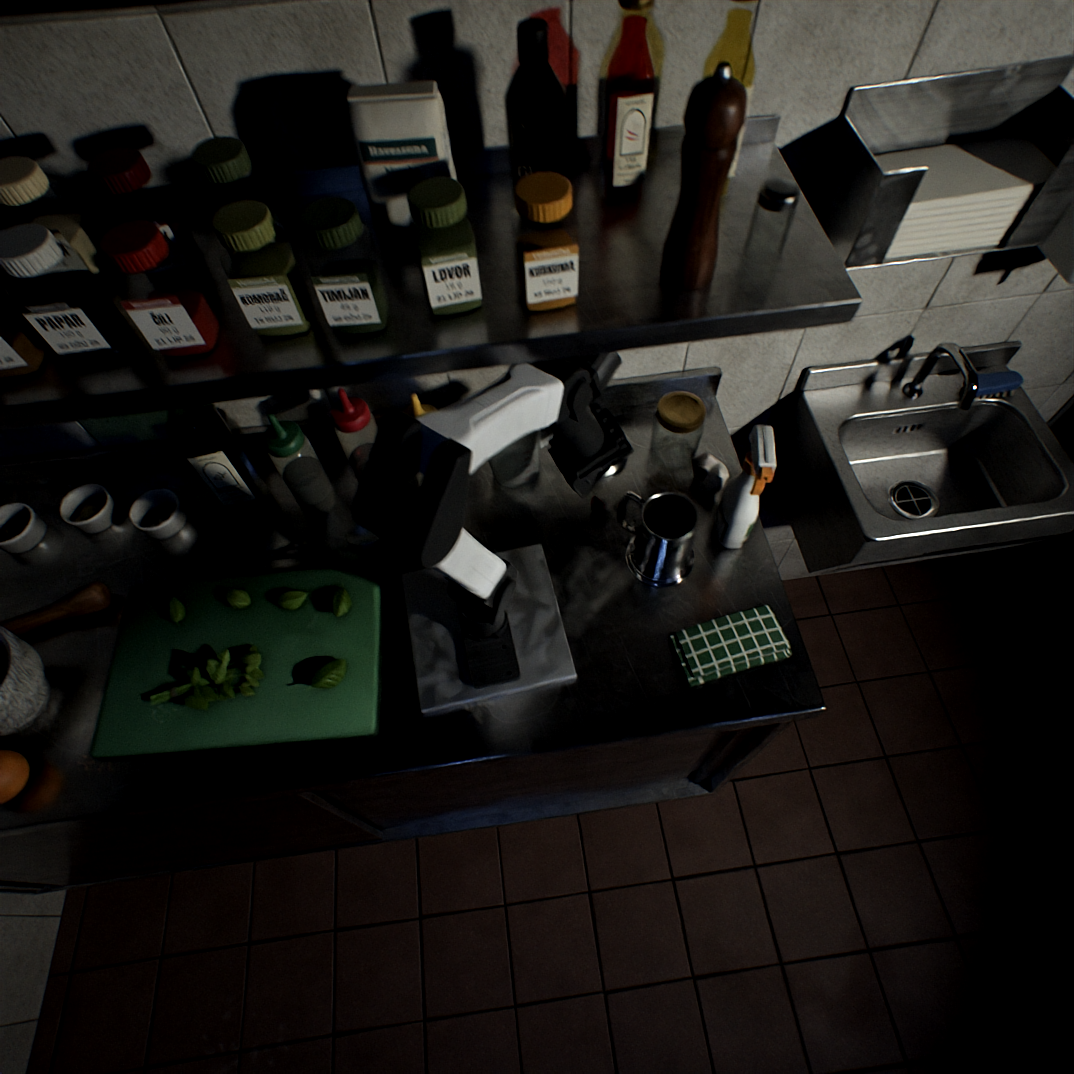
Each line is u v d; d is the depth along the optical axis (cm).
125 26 66.2
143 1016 152.8
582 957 154.7
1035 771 170.5
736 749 130.7
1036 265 107.5
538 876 163.5
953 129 85.4
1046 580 196.7
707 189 61.3
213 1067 147.6
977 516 109.4
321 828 132.4
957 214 83.1
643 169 74.3
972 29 76.4
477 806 145.6
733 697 94.3
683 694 94.8
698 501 110.8
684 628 99.8
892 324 114.5
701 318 68.3
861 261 86.2
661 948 154.8
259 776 91.6
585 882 162.5
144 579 107.9
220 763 92.7
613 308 69.5
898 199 79.1
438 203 60.2
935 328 116.7
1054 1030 144.8
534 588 102.6
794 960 152.7
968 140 87.0
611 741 92.1
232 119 74.2
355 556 108.4
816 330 113.4
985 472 129.5
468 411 65.6
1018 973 149.8
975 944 152.7
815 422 120.6
